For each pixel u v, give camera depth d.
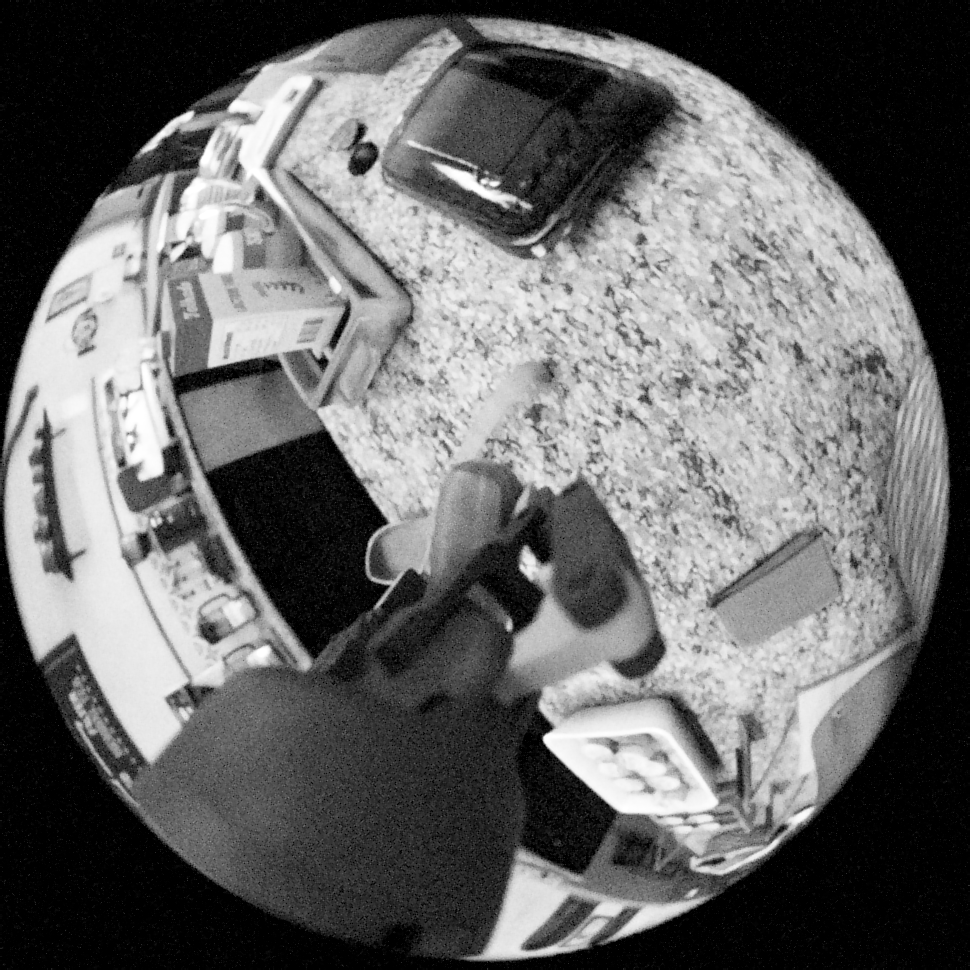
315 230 0.291
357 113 0.251
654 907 1.351
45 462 0.868
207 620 1.223
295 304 0.293
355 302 0.276
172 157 0.238
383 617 0.146
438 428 0.375
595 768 0.394
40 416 0.937
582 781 1.772
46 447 0.909
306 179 0.340
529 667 0.059
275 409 1.876
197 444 1.455
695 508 0.252
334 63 0.140
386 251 0.323
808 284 0.133
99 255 1.494
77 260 1.127
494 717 0.054
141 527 1.495
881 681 0.110
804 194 0.091
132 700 0.963
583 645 0.055
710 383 0.213
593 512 0.075
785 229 0.124
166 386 1.403
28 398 0.739
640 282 0.213
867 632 0.156
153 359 1.523
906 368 0.086
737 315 0.181
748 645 0.240
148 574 1.417
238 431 1.654
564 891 1.517
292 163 0.341
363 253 0.321
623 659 0.053
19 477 0.655
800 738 0.211
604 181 0.188
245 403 1.754
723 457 0.225
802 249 0.123
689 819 0.338
